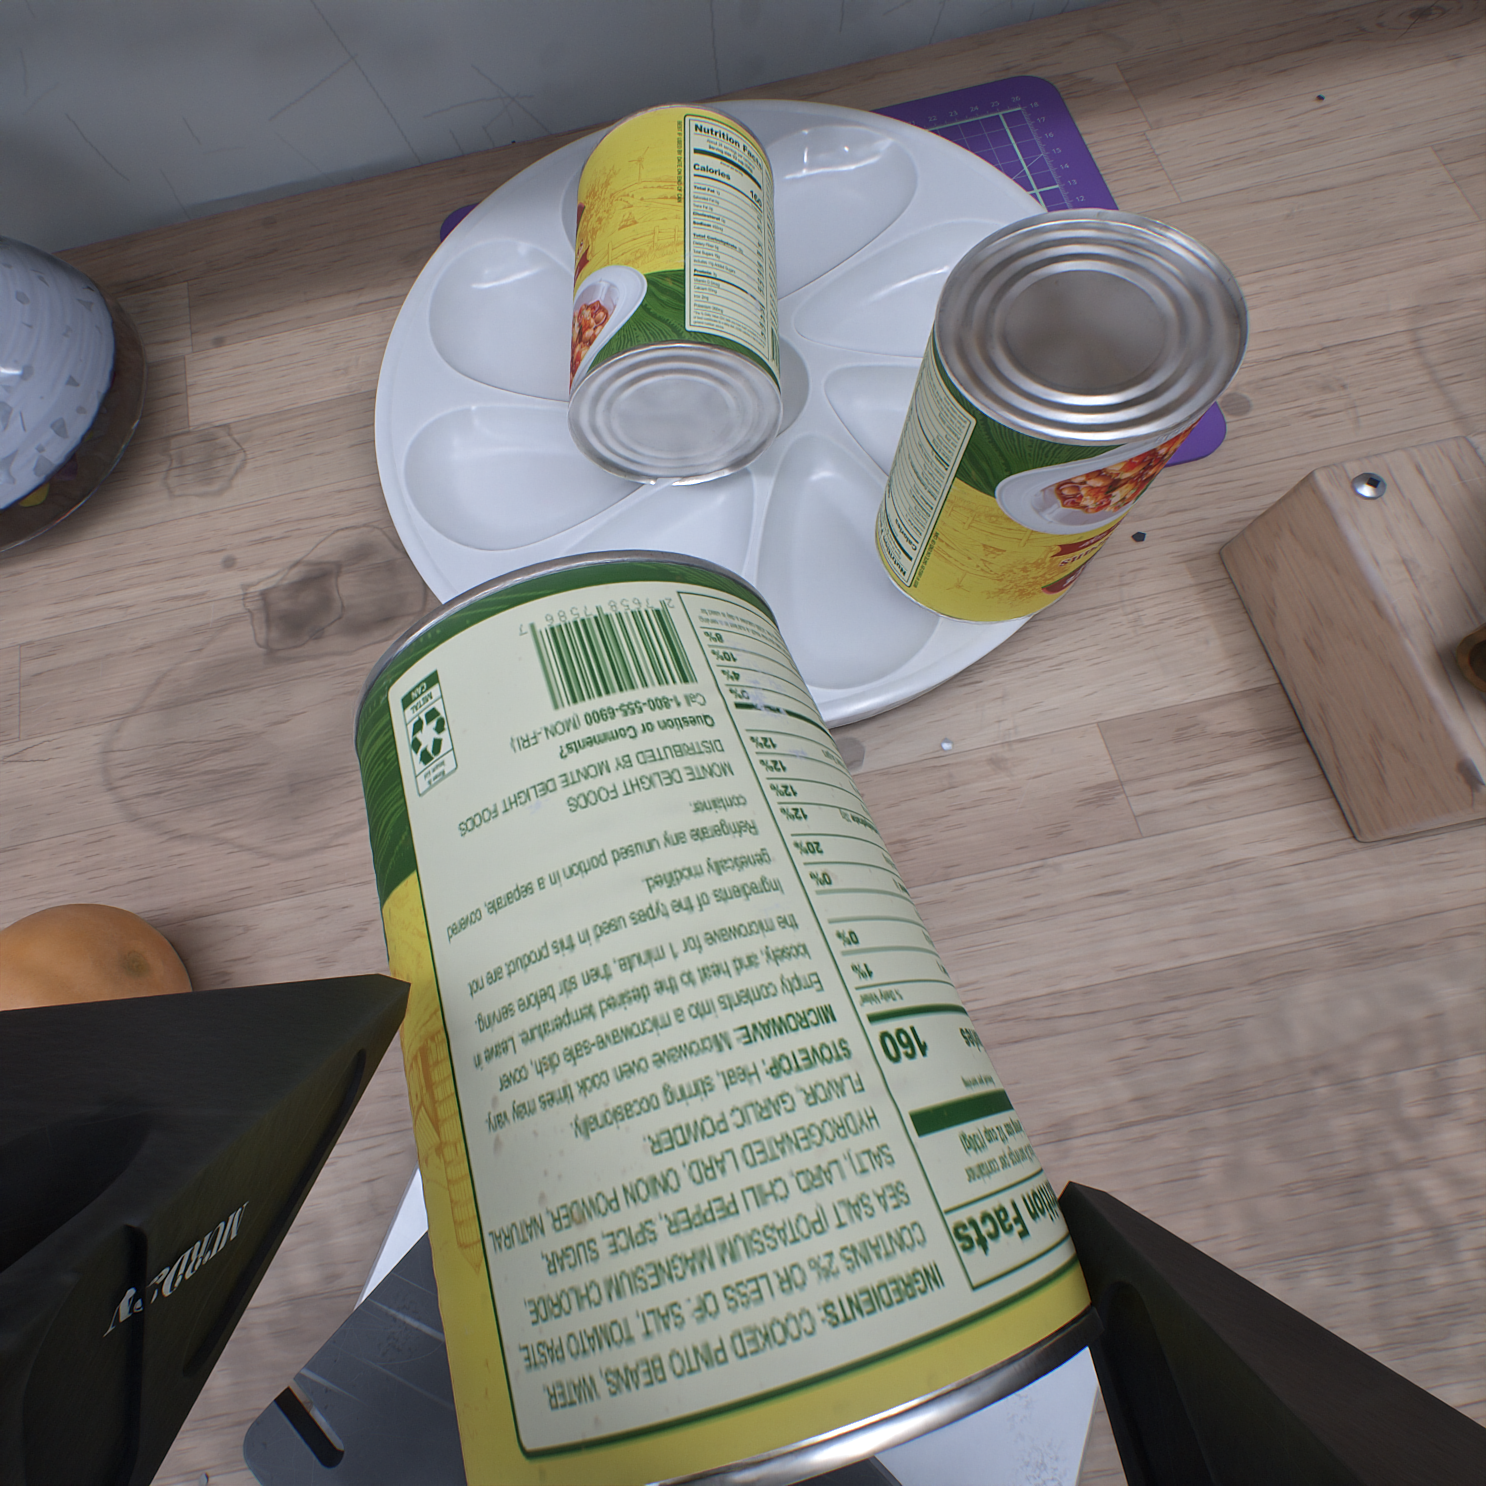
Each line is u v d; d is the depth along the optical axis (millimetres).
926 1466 240
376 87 397
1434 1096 271
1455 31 392
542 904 94
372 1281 266
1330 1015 280
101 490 382
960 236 357
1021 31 414
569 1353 77
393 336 362
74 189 413
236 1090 64
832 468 338
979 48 413
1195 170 382
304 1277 284
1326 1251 261
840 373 344
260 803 333
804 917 93
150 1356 53
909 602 321
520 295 380
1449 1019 277
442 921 102
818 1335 72
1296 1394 62
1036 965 292
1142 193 380
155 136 398
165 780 339
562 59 402
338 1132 84
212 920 321
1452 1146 266
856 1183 78
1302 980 284
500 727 106
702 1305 74
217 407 390
